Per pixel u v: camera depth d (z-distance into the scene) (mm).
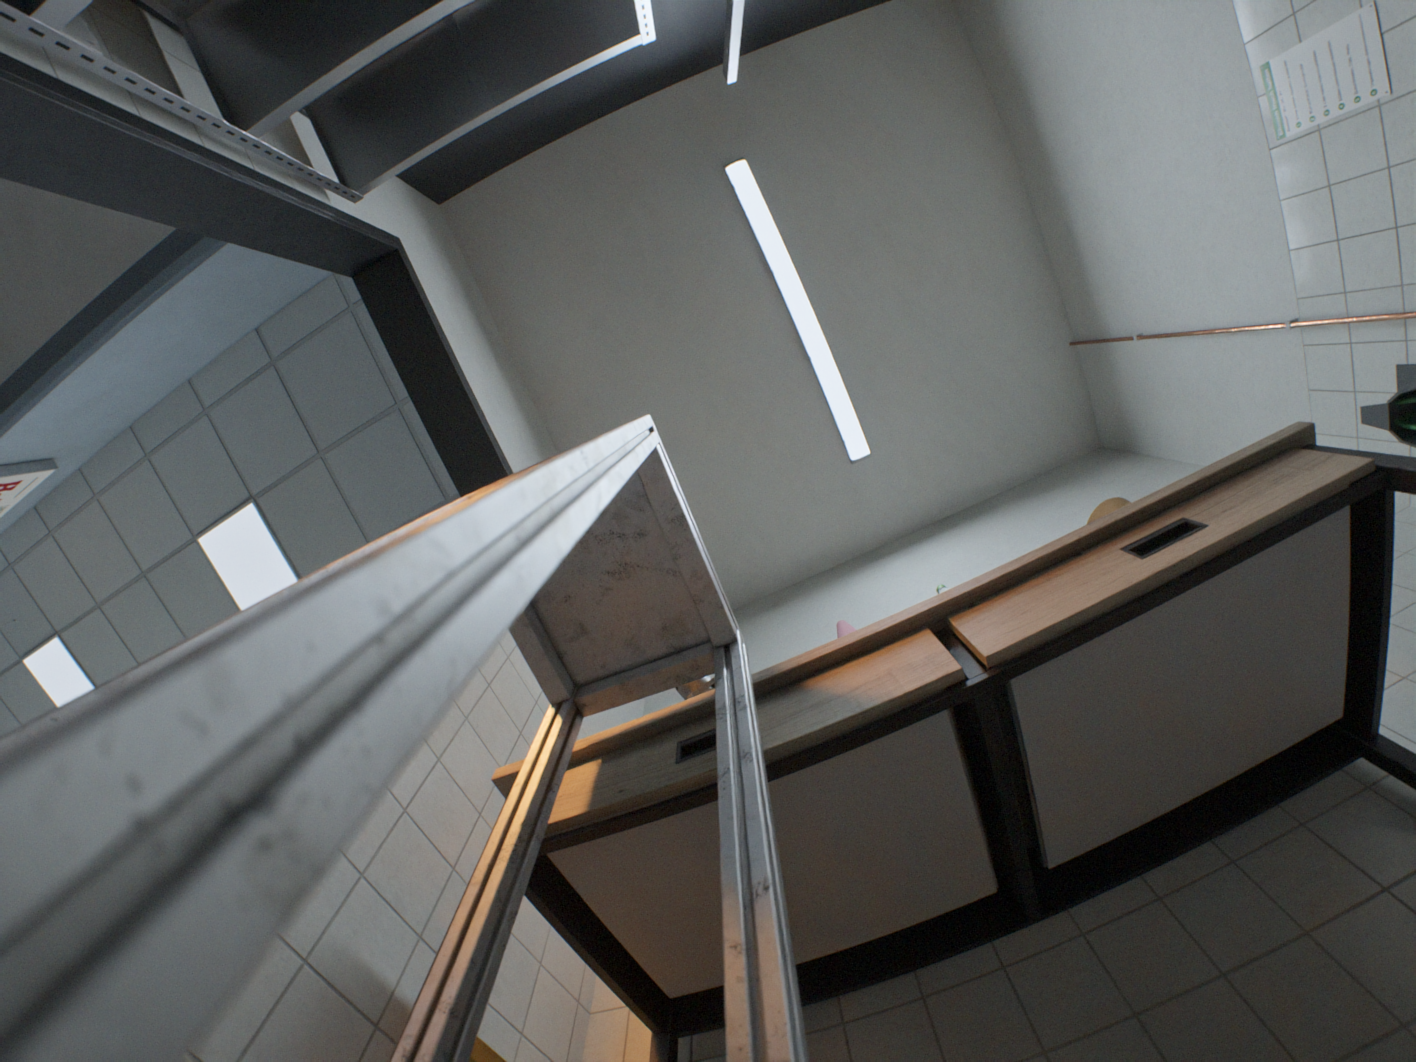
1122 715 706
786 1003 288
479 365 2050
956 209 2289
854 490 2683
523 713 1387
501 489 199
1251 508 632
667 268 2373
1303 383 1384
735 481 2665
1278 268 1310
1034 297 2404
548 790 647
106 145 732
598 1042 966
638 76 1959
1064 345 2470
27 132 629
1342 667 697
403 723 106
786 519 2722
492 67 1283
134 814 52
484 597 159
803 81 2121
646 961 836
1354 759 736
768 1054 262
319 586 98
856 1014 838
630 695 814
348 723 92
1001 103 2096
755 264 2372
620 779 755
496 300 2396
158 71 839
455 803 992
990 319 2439
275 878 66
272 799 71
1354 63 891
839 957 907
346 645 98
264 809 69
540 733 745
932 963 830
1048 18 1621
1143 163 1591
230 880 60
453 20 1223
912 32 2046
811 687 771
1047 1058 648
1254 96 1138
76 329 1901
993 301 2414
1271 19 1001
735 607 2852
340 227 1381
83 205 1802
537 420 2499
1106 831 774
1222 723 719
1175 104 1366
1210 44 1171
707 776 696
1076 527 2028
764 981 306
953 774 725
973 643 689
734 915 363
